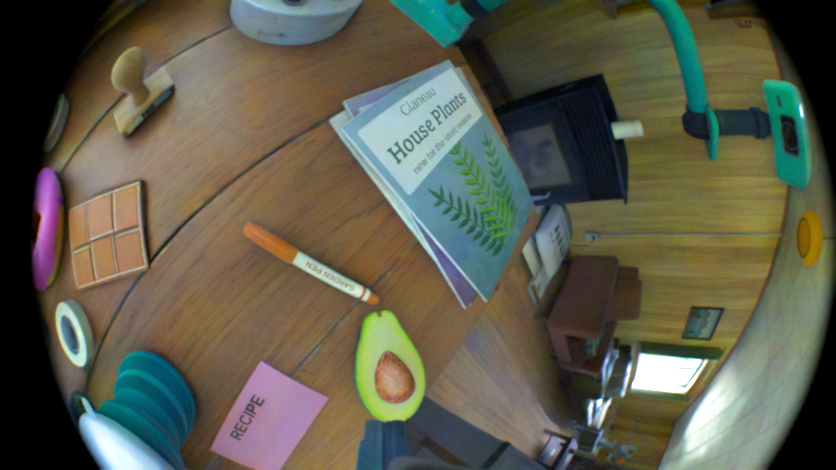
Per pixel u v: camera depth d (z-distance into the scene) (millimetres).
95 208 56
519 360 1854
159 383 80
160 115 97
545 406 2379
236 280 157
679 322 1771
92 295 53
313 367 195
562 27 1057
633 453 2786
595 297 1705
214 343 139
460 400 1404
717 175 899
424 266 279
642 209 1532
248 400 149
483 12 161
